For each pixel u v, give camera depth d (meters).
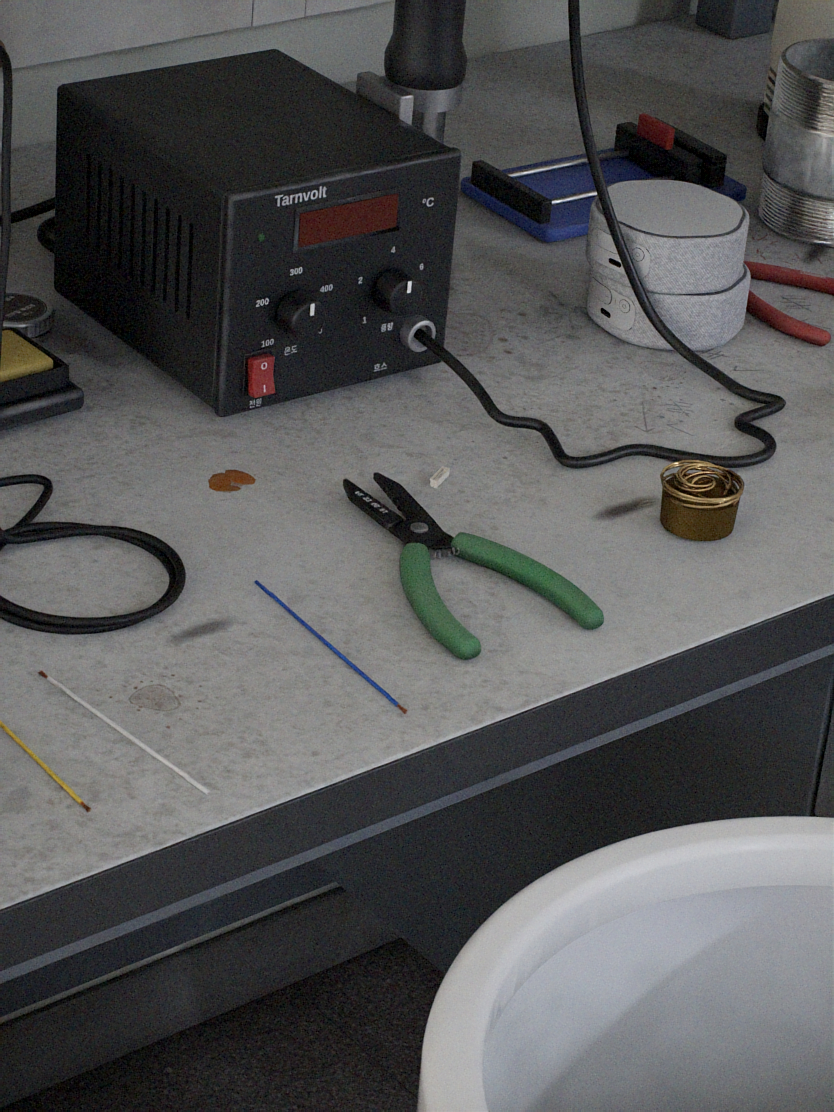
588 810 1.615
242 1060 2.151
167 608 1.249
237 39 1.795
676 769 1.542
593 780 1.604
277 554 1.299
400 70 1.461
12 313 1.467
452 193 1.427
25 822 1.099
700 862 1.224
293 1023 2.194
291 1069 2.146
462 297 1.568
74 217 1.473
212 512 1.329
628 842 1.221
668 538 1.344
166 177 1.387
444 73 1.460
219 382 1.391
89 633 1.223
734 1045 1.309
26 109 1.714
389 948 2.287
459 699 1.203
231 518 1.325
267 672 1.209
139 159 1.404
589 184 1.704
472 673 1.223
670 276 1.502
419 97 1.465
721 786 1.515
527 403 1.458
